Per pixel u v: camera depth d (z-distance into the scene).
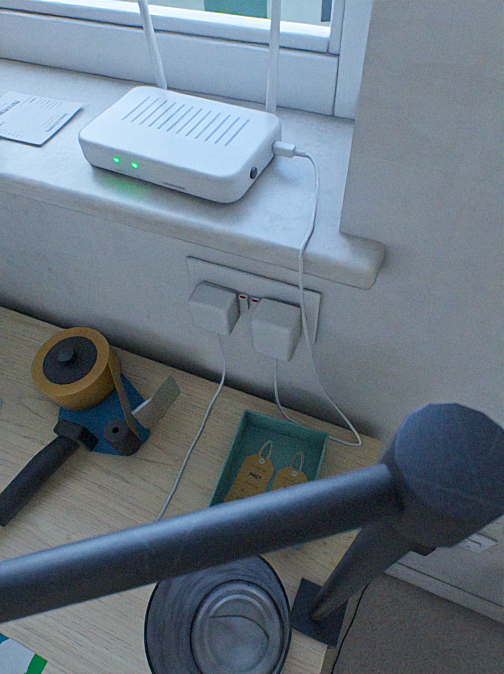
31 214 0.529
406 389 0.506
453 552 0.871
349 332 0.466
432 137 0.281
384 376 0.503
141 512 0.549
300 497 0.111
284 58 0.443
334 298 0.434
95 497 0.561
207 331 0.580
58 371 0.603
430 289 0.378
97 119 0.428
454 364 0.440
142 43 0.489
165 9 0.512
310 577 0.501
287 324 0.436
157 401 0.635
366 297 0.416
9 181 0.435
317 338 0.497
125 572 0.104
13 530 0.543
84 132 0.415
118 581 0.104
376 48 0.255
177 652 0.393
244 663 0.456
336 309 0.446
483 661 1.042
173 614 0.390
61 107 0.496
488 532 0.729
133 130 0.414
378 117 0.285
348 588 0.249
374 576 0.208
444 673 1.032
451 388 0.472
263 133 0.402
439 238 0.336
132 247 0.501
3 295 0.756
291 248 0.361
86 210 0.421
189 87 0.508
